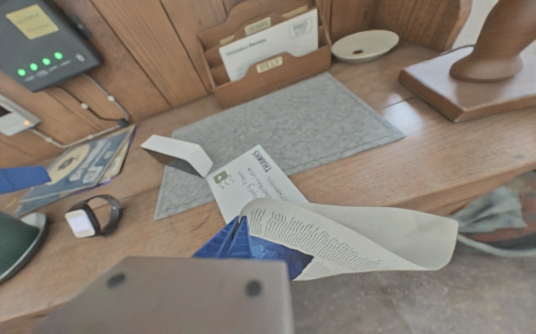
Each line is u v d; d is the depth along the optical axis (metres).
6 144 0.512
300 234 0.184
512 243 0.737
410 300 0.729
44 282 0.269
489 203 0.757
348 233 0.165
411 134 0.247
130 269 0.073
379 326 0.708
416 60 0.344
